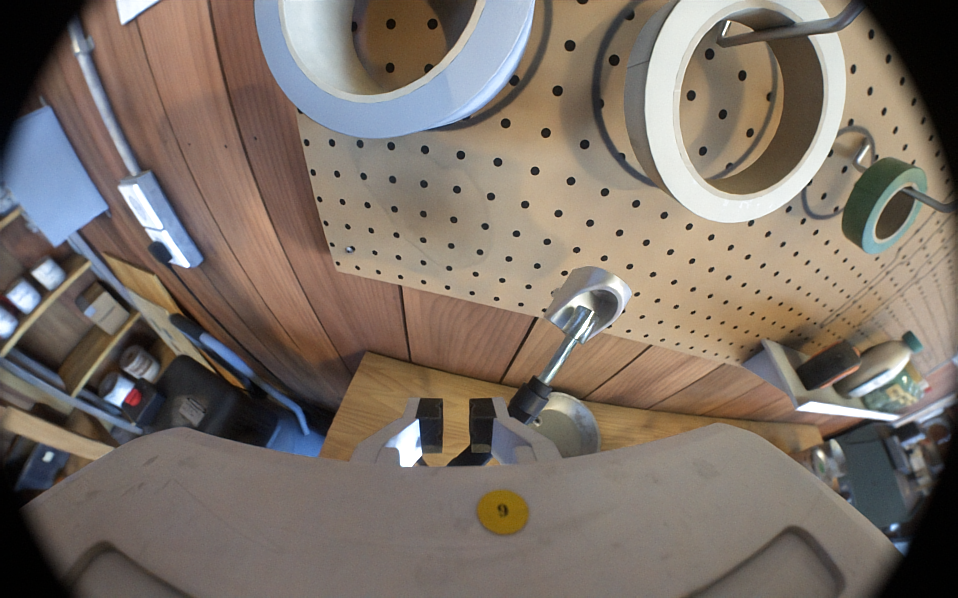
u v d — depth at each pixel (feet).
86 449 1.138
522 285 0.725
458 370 1.419
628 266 0.595
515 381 1.396
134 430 2.238
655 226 0.494
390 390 1.317
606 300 0.453
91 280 1.823
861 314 0.402
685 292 0.607
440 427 0.278
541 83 0.342
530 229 0.581
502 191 0.522
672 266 0.558
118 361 2.444
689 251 0.512
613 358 1.060
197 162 0.603
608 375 1.181
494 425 0.277
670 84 0.184
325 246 0.859
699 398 1.237
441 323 1.095
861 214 0.169
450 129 0.435
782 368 0.552
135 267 1.444
